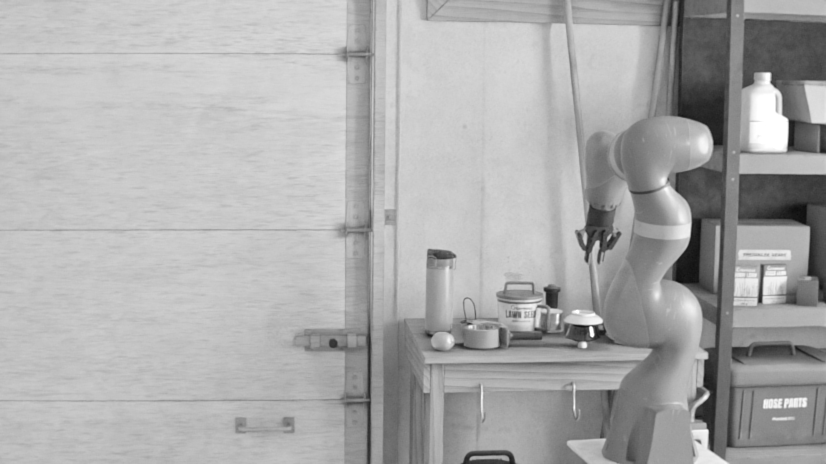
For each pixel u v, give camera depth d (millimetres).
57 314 4036
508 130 4161
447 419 4255
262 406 4136
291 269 4091
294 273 4093
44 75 3944
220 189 4039
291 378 4134
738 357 3991
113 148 3991
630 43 4166
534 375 3696
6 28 3915
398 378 4222
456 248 4190
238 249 4067
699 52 4131
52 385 4062
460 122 4143
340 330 4121
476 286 4211
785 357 3990
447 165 4155
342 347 4134
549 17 4111
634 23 4140
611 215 3587
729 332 3760
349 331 4129
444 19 4080
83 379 4069
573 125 4180
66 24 3932
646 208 3148
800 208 4226
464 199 4174
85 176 3993
